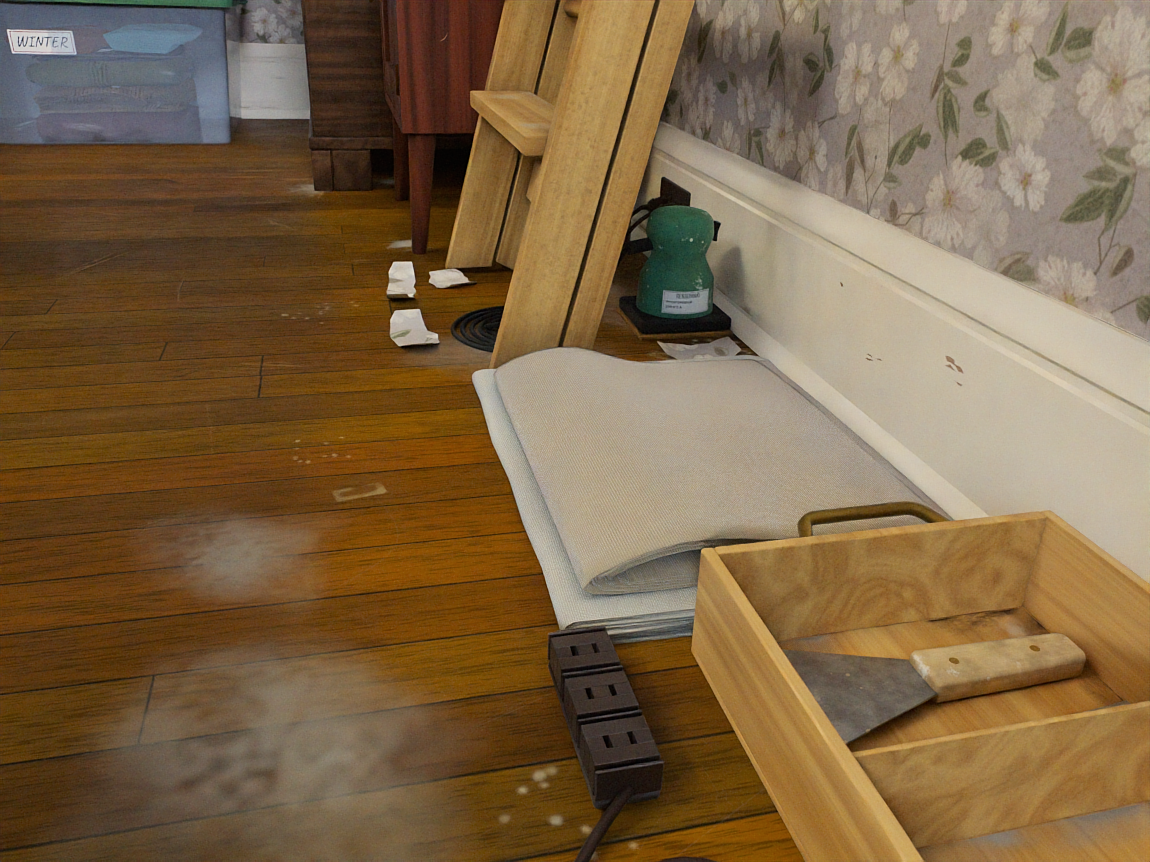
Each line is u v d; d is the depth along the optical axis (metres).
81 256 1.307
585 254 0.933
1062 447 0.633
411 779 0.485
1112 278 0.606
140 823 0.454
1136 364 0.577
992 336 0.697
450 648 0.580
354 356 1.009
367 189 1.760
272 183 1.792
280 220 1.534
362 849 0.445
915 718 0.533
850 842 0.402
